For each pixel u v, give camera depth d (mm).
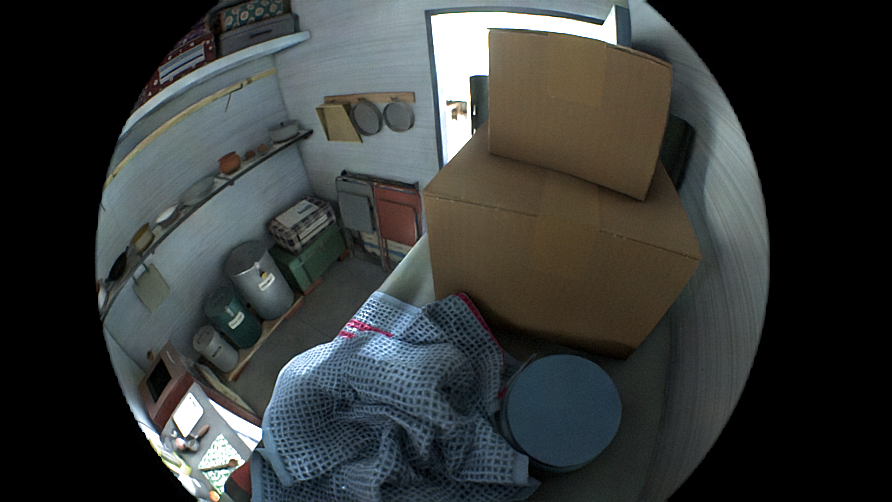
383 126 1851
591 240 199
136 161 1071
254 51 1217
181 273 1693
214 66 1031
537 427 192
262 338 2100
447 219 247
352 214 2414
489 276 274
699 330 225
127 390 782
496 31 190
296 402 235
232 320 1811
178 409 929
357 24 1356
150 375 1005
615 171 209
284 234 2173
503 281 271
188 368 1165
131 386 894
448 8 1109
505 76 215
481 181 242
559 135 223
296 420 227
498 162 266
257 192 2193
